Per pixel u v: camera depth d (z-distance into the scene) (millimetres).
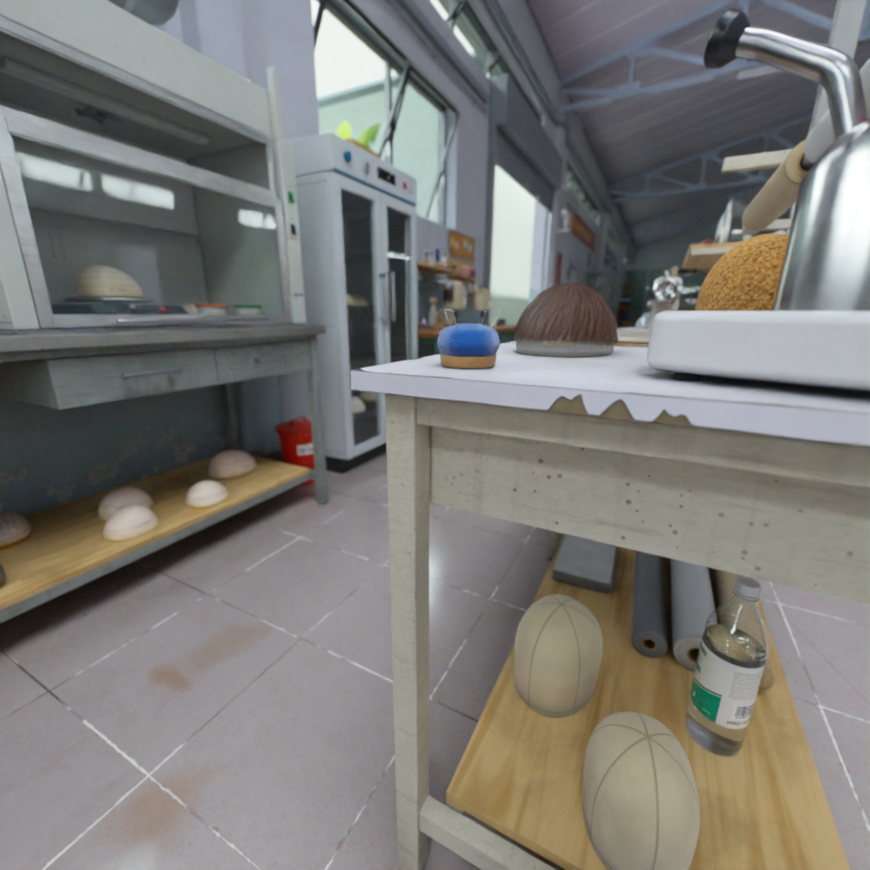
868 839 761
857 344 306
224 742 925
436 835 650
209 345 1439
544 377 423
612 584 1146
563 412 370
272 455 2467
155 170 1286
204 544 1710
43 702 1016
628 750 573
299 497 2149
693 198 16340
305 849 742
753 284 553
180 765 877
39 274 1080
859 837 764
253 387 2290
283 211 1720
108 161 1182
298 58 2408
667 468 411
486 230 5069
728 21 386
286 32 2317
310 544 1715
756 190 16986
